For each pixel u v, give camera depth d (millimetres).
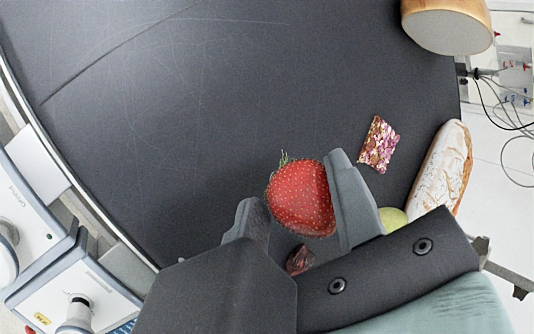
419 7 235
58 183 218
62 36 140
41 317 227
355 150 302
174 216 217
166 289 53
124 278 274
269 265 54
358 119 293
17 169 190
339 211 95
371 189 337
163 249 219
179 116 199
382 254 53
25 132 190
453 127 370
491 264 427
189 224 225
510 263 878
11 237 191
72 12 138
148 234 209
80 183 176
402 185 378
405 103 336
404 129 347
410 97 340
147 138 191
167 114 194
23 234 203
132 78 175
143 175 196
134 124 184
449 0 204
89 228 960
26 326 231
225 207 237
